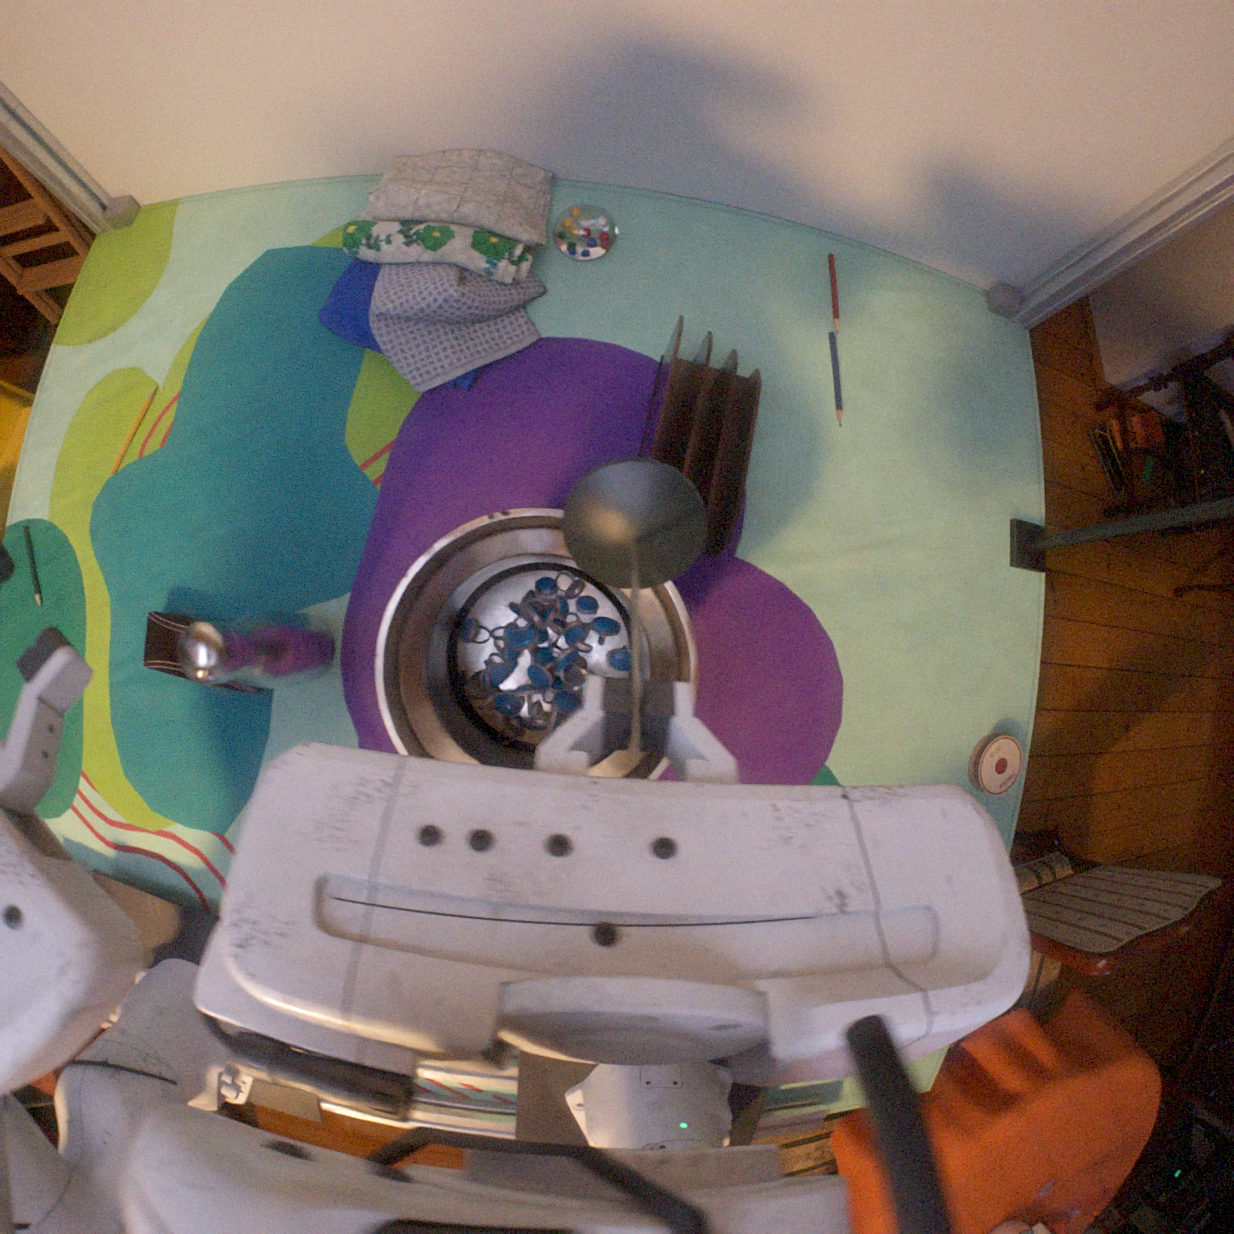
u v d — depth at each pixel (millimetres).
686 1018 92
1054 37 248
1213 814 1668
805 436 618
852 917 120
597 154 551
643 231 608
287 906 107
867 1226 660
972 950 106
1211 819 1666
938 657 626
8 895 74
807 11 310
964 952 107
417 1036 91
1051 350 1609
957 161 447
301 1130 1217
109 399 526
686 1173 65
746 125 477
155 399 535
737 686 598
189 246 543
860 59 351
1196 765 1649
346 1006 92
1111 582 1595
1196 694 1655
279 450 554
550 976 105
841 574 616
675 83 429
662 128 499
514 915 117
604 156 554
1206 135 258
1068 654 1557
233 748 536
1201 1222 1156
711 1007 92
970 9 256
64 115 322
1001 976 95
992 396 653
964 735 627
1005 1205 679
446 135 514
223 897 524
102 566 521
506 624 549
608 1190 62
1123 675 1590
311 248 563
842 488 620
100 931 87
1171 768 1623
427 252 504
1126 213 407
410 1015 94
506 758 469
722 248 618
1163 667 1624
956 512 637
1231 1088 1180
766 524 608
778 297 623
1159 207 362
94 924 87
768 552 607
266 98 404
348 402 564
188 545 537
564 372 591
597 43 381
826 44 344
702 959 112
